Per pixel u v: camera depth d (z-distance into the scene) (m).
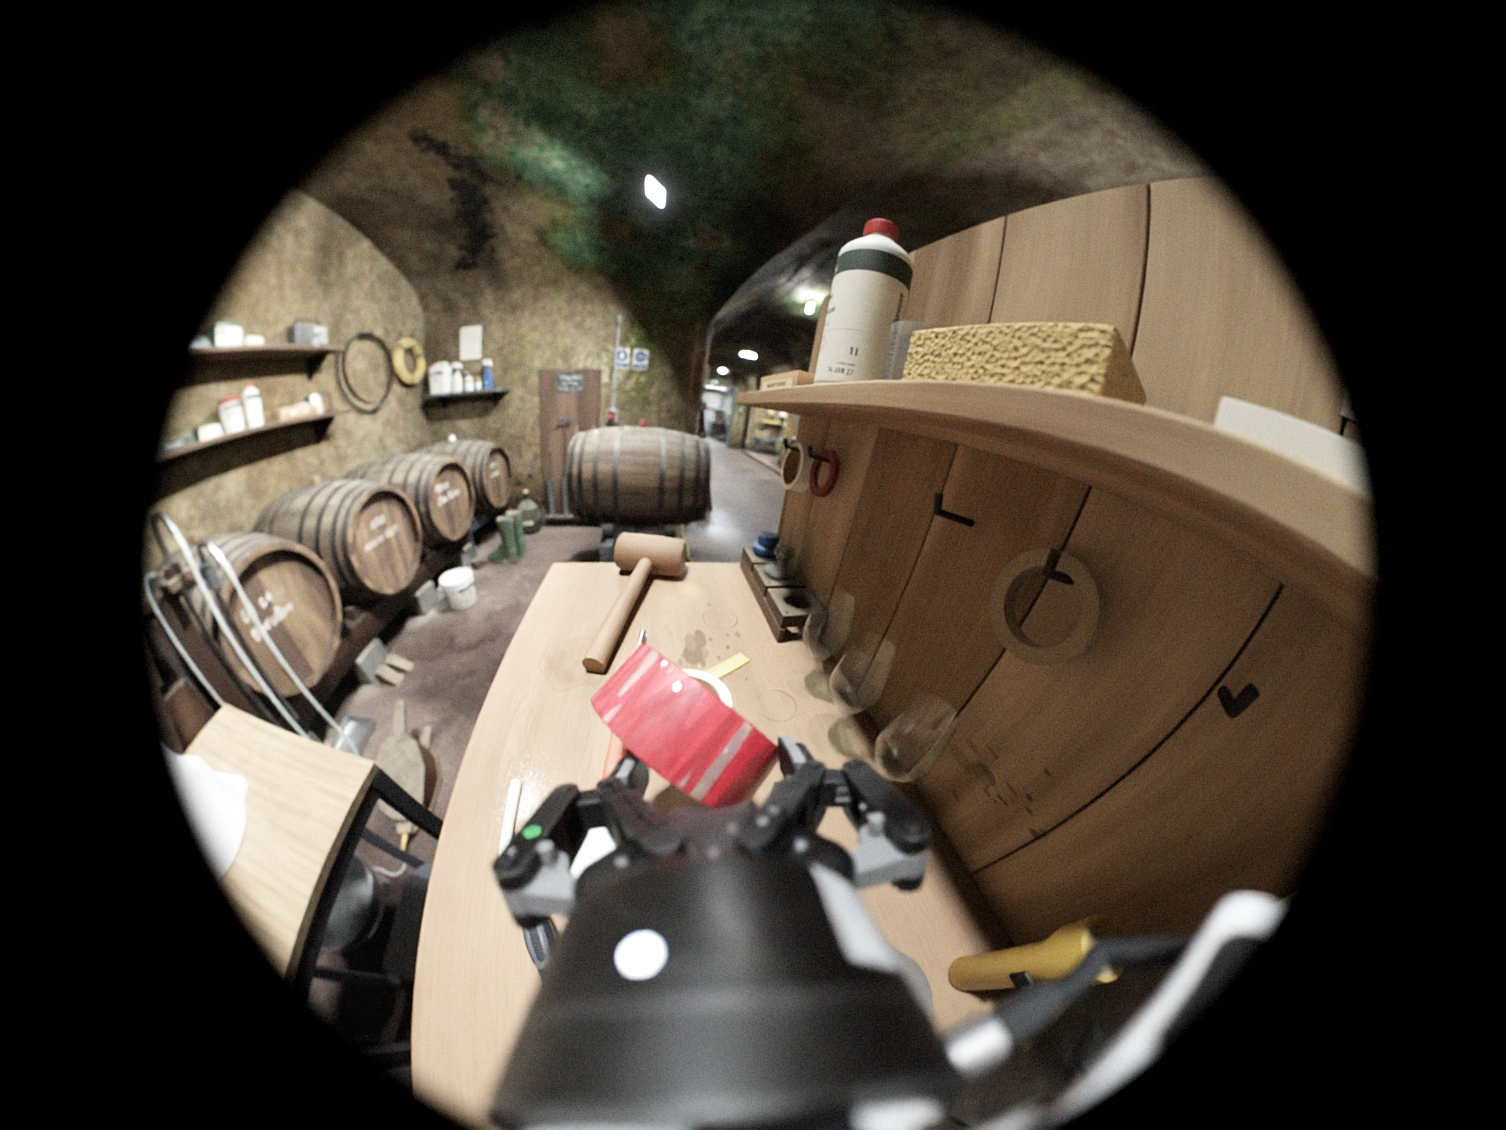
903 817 0.083
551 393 2.246
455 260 1.127
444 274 1.196
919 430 0.262
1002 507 0.233
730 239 1.513
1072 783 0.157
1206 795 0.067
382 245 0.654
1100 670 0.153
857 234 1.523
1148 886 0.077
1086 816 0.139
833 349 0.285
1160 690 0.111
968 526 0.270
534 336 1.941
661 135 0.647
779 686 0.439
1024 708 0.209
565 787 0.105
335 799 0.142
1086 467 0.106
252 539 0.314
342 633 0.805
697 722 0.145
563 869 0.068
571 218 1.139
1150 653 0.120
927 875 0.225
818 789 0.115
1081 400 0.075
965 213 1.013
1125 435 0.063
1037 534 0.203
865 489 0.425
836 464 0.448
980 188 0.761
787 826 0.085
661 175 0.860
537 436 2.412
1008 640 0.199
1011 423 0.106
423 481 1.269
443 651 1.267
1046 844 0.162
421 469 1.267
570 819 0.100
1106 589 0.152
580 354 2.168
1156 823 0.091
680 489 1.774
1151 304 0.080
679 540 0.630
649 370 2.435
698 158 0.814
